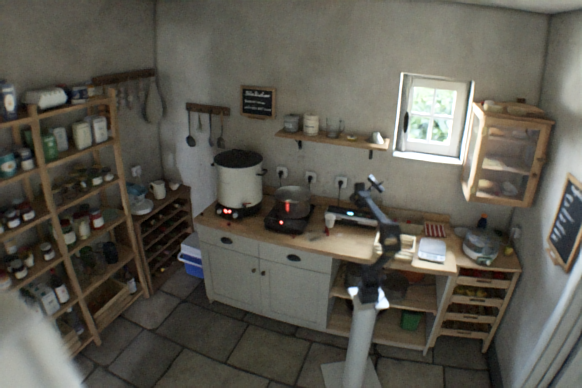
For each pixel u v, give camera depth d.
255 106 2.500
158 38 2.617
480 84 2.057
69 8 1.753
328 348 2.089
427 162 2.268
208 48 2.510
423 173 2.293
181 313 2.263
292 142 2.500
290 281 2.115
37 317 0.365
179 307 2.322
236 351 1.992
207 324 2.199
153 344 1.924
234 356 1.948
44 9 1.578
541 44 1.888
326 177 2.494
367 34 2.179
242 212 2.201
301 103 2.411
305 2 2.236
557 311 1.244
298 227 2.083
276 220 2.147
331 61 2.285
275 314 2.226
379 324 2.211
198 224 2.201
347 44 2.229
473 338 2.142
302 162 2.517
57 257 1.559
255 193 2.254
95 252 1.953
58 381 0.380
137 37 2.416
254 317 2.335
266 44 2.378
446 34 2.045
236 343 2.065
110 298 2.040
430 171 2.276
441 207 2.313
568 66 1.571
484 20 1.959
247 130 2.579
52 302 1.494
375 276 1.566
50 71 1.693
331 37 2.246
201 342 2.023
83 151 1.730
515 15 1.896
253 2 2.331
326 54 2.282
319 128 2.419
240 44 2.431
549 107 1.793
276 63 2.392
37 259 1.497
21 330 0.335
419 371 1.885
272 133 2.527
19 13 1.423
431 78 2.249
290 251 2.041
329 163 2.461
